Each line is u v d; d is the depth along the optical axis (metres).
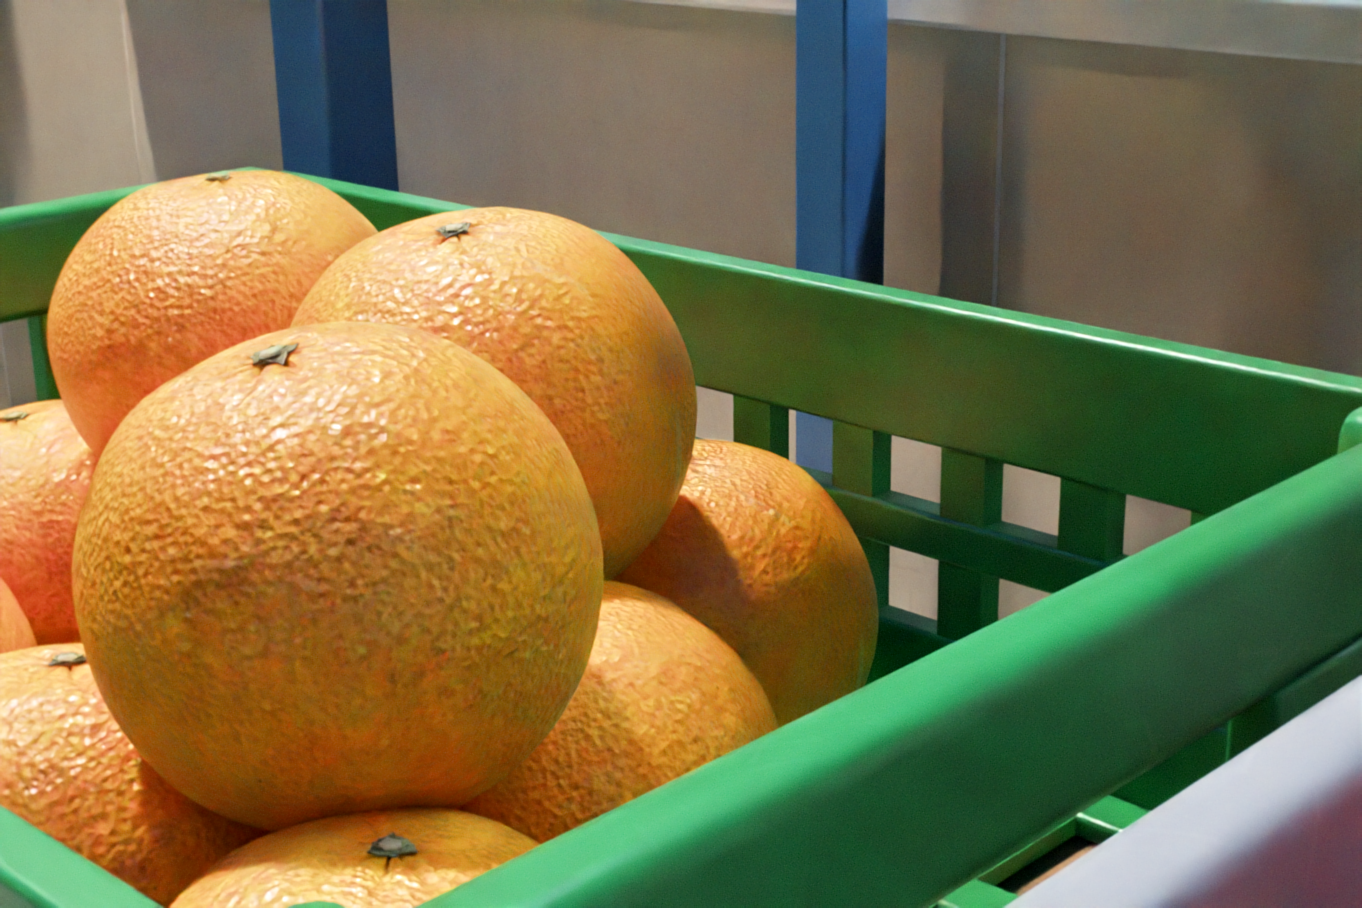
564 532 0.281
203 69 1.140
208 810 0.303
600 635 0.325
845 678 0.400
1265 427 0.370
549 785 0.309
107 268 0.397
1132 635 0.268
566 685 0.286
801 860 0.226
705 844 0.214
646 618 0.331
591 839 0.211
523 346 0.337
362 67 0.596
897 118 0.814
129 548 0.267
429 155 1.023
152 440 0.272
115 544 0.269
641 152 0.919
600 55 0.921
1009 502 0.824
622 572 0.387
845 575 0.400
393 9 1.014
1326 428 0.361
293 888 0.253
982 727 0.247
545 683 0.280
